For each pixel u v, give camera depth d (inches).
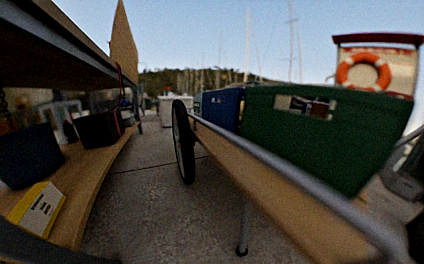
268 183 5.50
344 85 27.35
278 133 7.22
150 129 62.19
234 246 9.67
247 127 10.45
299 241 2.10
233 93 11.32
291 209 3.58
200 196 19.02
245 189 5.32
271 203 4.10
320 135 4.37
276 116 7.12
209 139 12.10
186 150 12.29
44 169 5.85
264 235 10.86
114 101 232.62
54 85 9.77
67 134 16.87
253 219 13.95
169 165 28.30
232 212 15.59
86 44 4.82
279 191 4.81
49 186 3.72
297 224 2.79
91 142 17.36
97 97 178.71
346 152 3.07
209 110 18.12
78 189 7.26
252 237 10.81
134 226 10.70
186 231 11.75
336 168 3.54
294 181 2.96
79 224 3.90
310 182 2.53
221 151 9.38
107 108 198.66
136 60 32.66
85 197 6.77
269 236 10.55
